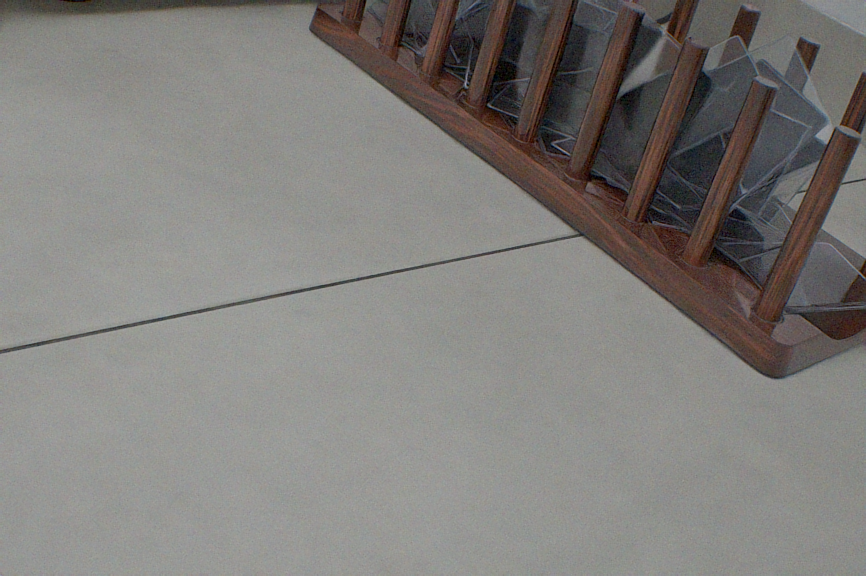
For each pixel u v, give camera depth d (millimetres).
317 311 540
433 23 761
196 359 486
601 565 439
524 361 547
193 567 387
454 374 524
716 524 477
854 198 846
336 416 477
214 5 852
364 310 550
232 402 468
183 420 451
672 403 547
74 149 613
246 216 597
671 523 471
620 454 503
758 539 475
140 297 513
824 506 506
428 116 760
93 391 451
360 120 735
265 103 722
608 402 535
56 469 409
